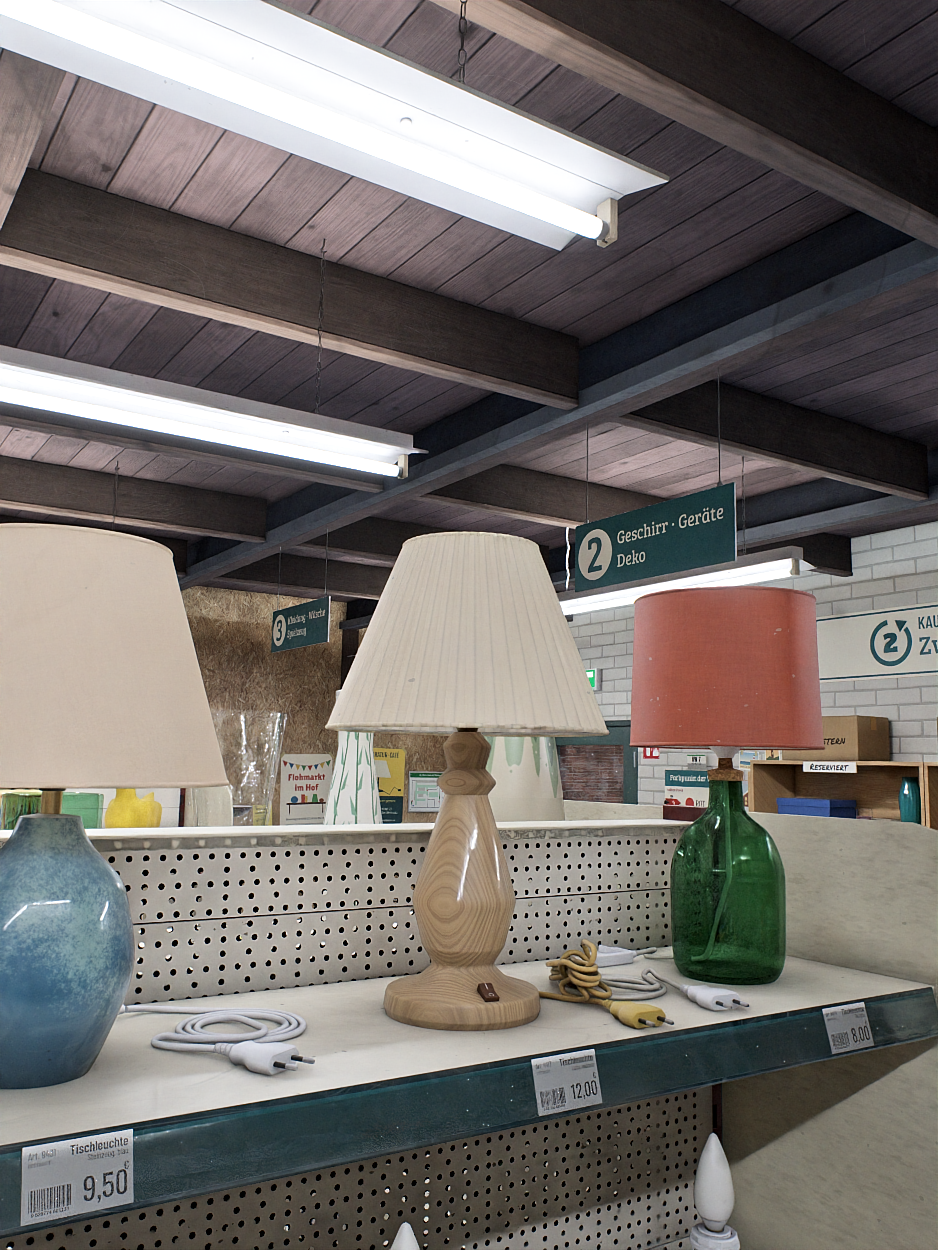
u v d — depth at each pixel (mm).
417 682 822
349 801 1273
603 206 1362
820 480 4376
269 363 3224
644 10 1558
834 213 2291
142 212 2299
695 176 2158
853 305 2273
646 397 2864
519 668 831
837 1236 1112
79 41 997
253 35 1062
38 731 621
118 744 640
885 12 1681
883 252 2213
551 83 1873
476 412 3525
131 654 670
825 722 5135
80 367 2074
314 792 7741
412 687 823
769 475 4342
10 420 3200
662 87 1563
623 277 2610
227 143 2076
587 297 2726
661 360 2684
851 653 5401
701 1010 911
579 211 1322
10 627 644
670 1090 809
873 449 3714
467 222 2360
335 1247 972
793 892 1200
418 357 2667
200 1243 905
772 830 1234
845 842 1148
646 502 4673
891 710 5184
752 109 1677
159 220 2319
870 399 3432
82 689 641
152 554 716
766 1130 1202
